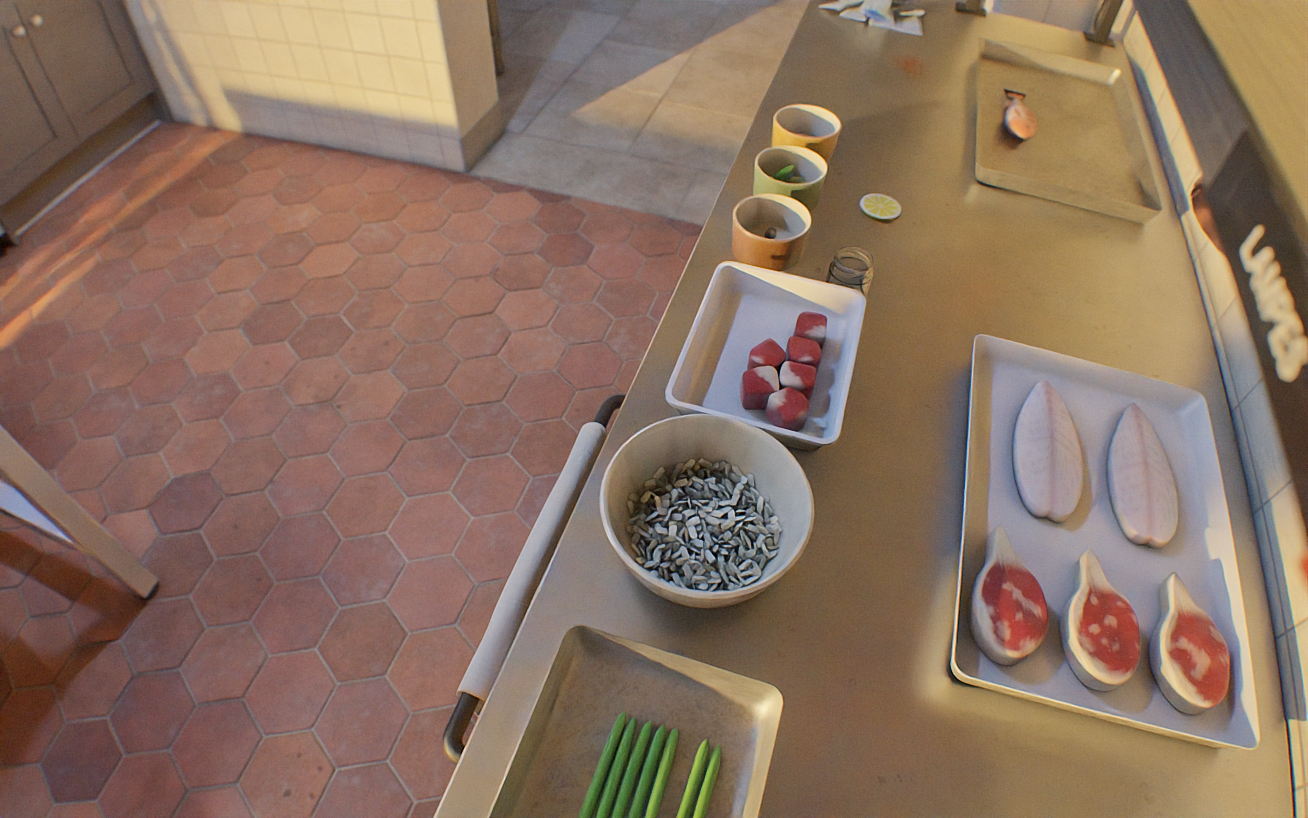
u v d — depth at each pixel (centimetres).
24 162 210.0
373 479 167.0
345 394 182.4
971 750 49.3
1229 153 21.1
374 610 147.1
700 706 50.6
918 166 95.3
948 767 48.5
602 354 194.4
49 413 174.6
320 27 215.7
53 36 205.8
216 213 228.1
